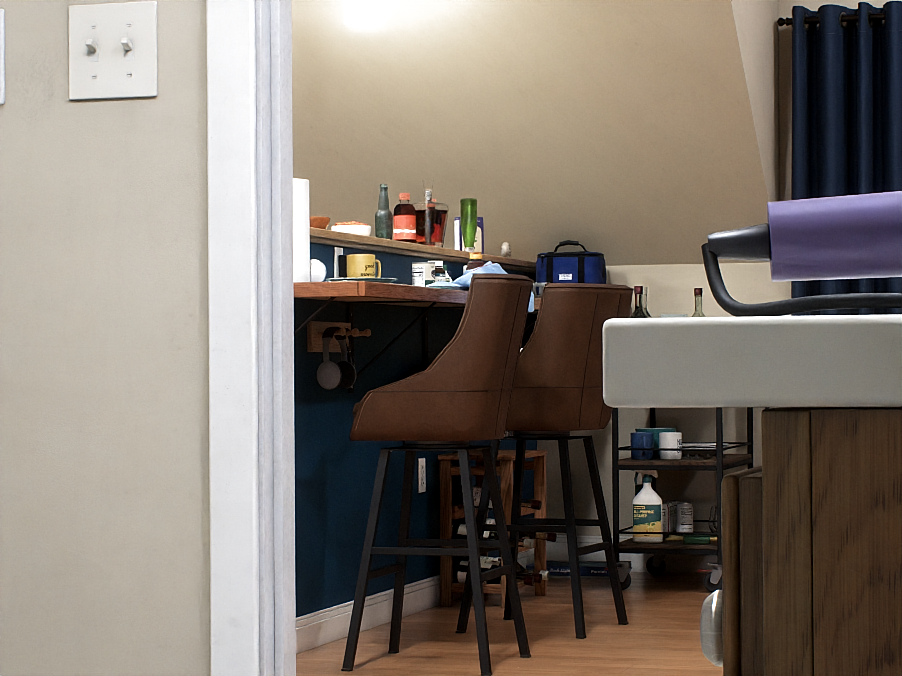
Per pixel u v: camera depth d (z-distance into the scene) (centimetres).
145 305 272.4
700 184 856.7
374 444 721.3
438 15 815.0
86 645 274.3
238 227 267.5
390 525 735.5
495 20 811.8
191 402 270.6
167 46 271.9
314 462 669.9
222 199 268.1
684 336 86.7
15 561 277.2
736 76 811.1
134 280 272.9
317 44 837.4
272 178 270.8
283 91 271.7
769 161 859.1
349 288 595.8
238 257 267.4
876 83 867.4
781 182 881.7
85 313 274.7
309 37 835.4
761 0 845.2
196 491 270.3
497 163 868.3
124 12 273.0
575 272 877.4
